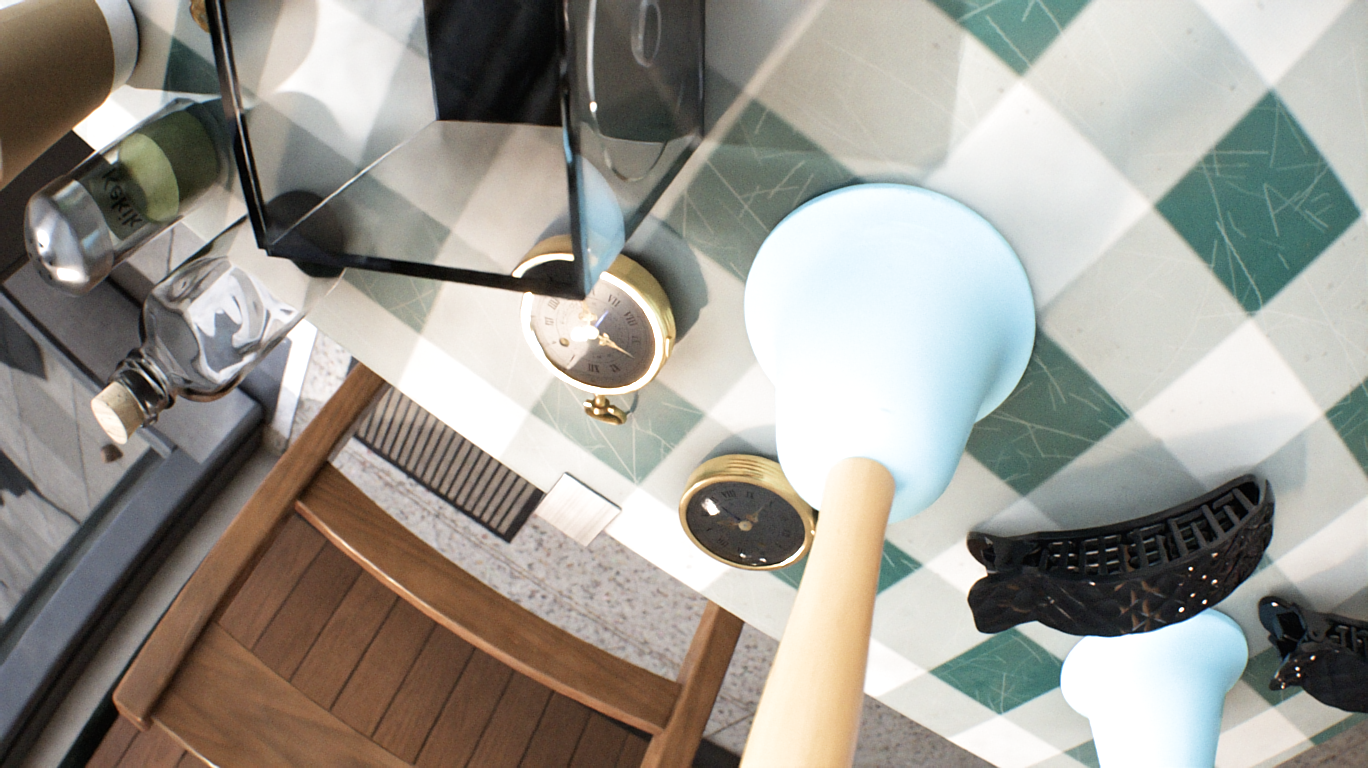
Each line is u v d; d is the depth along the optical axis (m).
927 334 0.174
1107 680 0.257
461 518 1.640
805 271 0.199
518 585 1.728
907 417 0.162
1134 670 0.248
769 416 0.249
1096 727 0.256
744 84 0.189
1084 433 0.219
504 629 0.626
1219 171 0.163
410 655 1.631
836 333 0.177
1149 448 0.215
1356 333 0.171
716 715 1.836
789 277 0.205
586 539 0.308
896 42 0.172
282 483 0.567
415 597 0.605
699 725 0.623
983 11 0.162
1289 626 0.223
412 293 0.260
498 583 1.748
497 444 0.292
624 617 1.683
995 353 0.195
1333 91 0.140
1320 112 0.144
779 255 0.208
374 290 0.264
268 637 1.473
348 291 0.268
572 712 1.756
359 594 1.647
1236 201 0.166
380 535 0.610
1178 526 0.209
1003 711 0.308
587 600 1.684
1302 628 0.220
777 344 0.201
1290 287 0.172
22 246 0.541
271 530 0.547
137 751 1.171
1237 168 0.161
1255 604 0.237
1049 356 0.209
